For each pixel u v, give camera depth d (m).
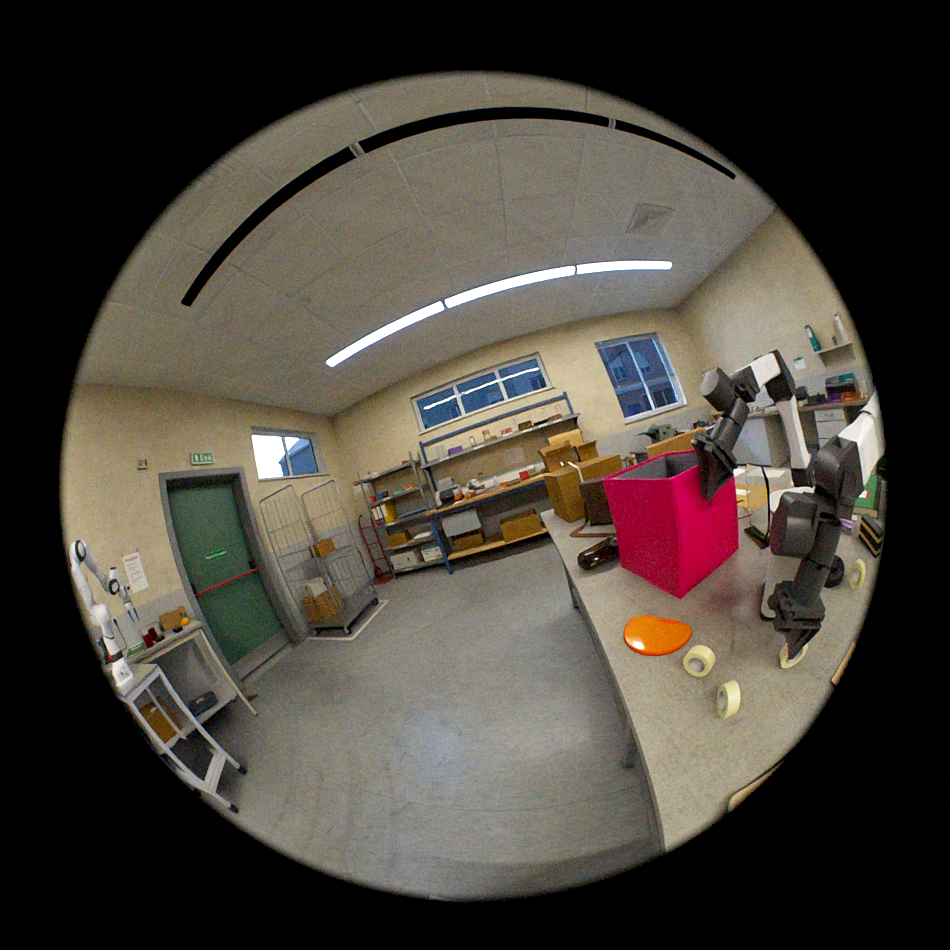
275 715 0.962
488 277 2.080
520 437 3.806
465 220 1.252
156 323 0.486
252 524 2.162
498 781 0.552
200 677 0.817
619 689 0.293
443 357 3.706
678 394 3.392
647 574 0.546
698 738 0.115
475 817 0.368
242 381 1.973
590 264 1.971
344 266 1.347
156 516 0.978
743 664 0.166
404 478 4.138
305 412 3.568
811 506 0.092
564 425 3.688
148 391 0.863
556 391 3.655
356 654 1.862
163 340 0.679
